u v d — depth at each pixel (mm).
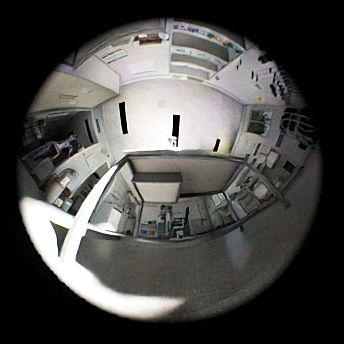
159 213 4060
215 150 2370
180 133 2007
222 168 674
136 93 1090
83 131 1325
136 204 4186
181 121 1761
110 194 2017
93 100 488
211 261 140
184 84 987
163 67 451
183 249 505
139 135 1971
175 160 595
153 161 592
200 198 4906
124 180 3226
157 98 1282
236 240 251
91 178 3166
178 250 487
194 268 120
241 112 1223
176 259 259
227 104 1196
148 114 1577
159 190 675
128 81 701
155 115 1616
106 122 1463
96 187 211
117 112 1355
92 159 1257
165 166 632
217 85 744
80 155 865
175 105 1443
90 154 1205
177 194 733
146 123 1749
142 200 781
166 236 2039
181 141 2181
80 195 2115
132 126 1751
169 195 745
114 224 1375
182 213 4086
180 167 645
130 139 2018
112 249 230
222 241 400
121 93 974
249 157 1458
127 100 1181
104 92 463
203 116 1618
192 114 1606
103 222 1082
